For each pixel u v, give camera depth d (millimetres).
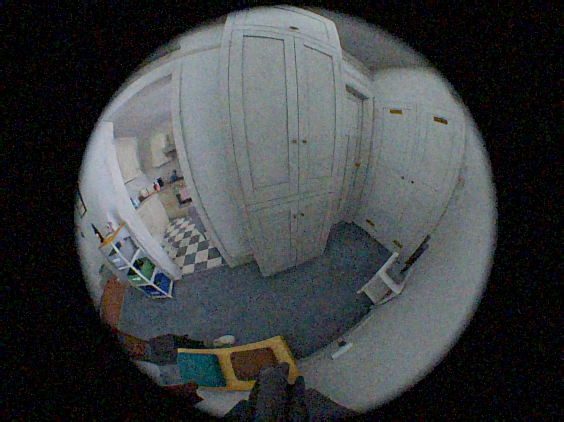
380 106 727
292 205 792
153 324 376
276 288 1070
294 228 923
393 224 1172
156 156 1368
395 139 803
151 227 1324
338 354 316
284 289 1059
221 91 272
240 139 449
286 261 1156
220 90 267
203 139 551
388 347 137
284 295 1004
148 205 1306
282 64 265
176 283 948
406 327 157
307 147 605
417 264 601
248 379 169
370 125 961
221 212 896
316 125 549
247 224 722
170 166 1873
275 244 945
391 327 245
